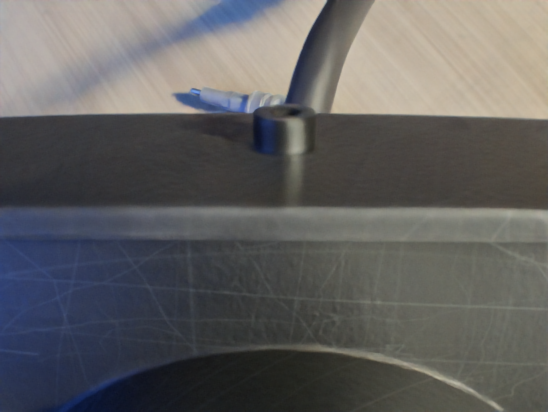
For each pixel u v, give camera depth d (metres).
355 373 0.053
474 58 0.202
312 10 0.219
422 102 0.206
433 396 0.054
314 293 0.053
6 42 0.259
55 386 0.058
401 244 0.052
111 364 0.056
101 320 0.055
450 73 0.204
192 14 0.233
